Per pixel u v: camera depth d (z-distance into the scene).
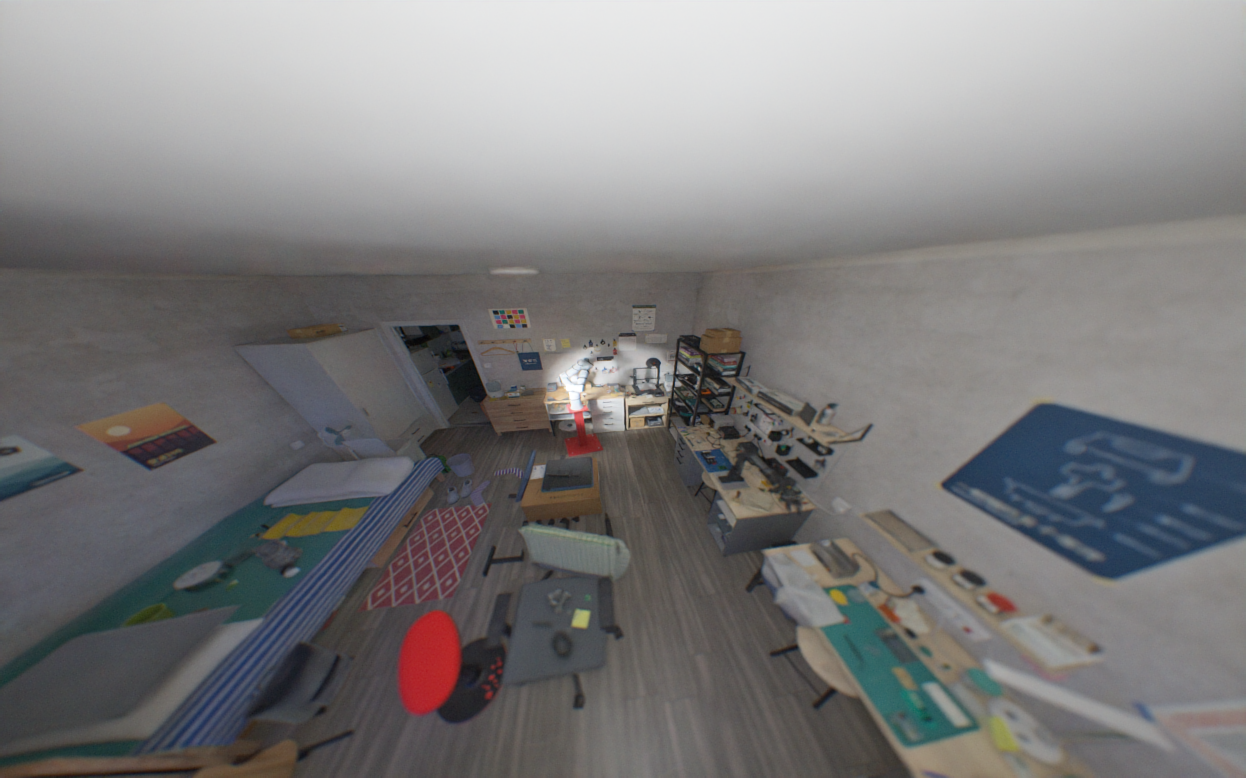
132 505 1.645
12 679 1.179
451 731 1.272
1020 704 0.942
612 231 0.593
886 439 1.307
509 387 3.725
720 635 1.604
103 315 1.618
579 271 2.474
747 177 0.296
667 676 1.440
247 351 2.211
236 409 2.170
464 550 2.136
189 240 0.629
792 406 1.726
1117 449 0.726
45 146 0.213
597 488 2.409
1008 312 0.887
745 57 0.138
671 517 2.415
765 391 1.967
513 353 3.434
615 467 3.081
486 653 1.527
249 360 2.255
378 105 0.170
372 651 1.556
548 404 3.502
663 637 1.599
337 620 1.703
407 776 1.157
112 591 1.549
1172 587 0.674
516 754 1.208
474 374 5.335
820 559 1.419
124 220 0.441
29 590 1.330
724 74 0.149
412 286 2.718
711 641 1.578
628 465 3.112
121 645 1.157
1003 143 0.230
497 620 1.254
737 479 1.986
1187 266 0.618
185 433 1.888
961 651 1.081
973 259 0.952
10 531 1.302
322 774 1.165
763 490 1.906
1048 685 0.762
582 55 0.135
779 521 1.830
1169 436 0.658
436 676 1.053
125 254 0.857
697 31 0.123
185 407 1.902
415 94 0.161
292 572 1.598
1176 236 0.619
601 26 0.120
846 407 1.497
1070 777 0.794
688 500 2.600
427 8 0.111
